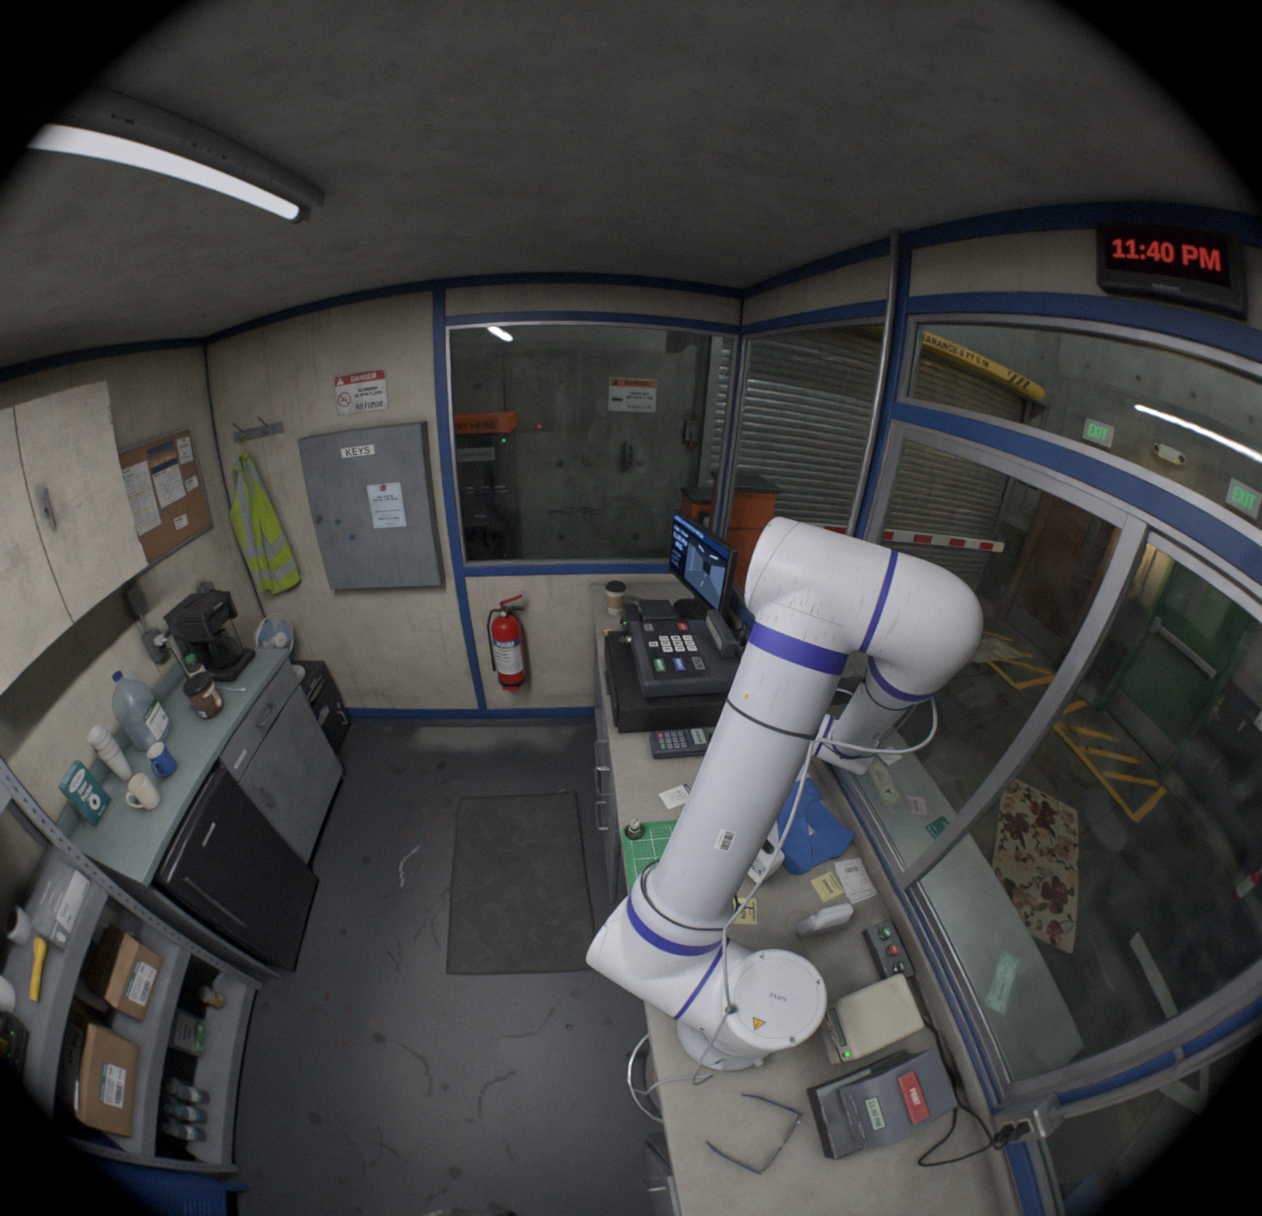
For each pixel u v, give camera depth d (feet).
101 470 2.079
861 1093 1.166
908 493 11.536
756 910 2.604
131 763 2.800
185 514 4.169
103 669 2.741
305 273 2.836
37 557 1.416
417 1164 1.803
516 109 1.074
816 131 1.076
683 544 6.107
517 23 0.484
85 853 1.695
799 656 1.393
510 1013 3.741
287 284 2.979
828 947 2.300
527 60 0.715
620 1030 3.666
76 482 1.779
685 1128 1.316
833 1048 1.573
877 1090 1.129
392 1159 1.768
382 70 0.576
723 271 3.998
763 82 0.797
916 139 0.864
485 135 1.277
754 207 2.158
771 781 1.461
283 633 5.837
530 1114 2.652
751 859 1.566
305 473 5.028
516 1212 1.497
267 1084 2.002
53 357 1.274
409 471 5.310
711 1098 1.478
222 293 2.461
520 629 6.808
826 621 1.360
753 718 1.469
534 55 0.688
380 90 0.701
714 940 1.568
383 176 1.486
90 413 1.752
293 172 1.091
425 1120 2.339
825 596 1.348
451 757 7.253
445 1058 3.093
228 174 0.745
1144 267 0.484
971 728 8.113
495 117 1.120
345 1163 1.504
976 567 13.342
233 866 3.076
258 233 1.627
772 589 1.451
